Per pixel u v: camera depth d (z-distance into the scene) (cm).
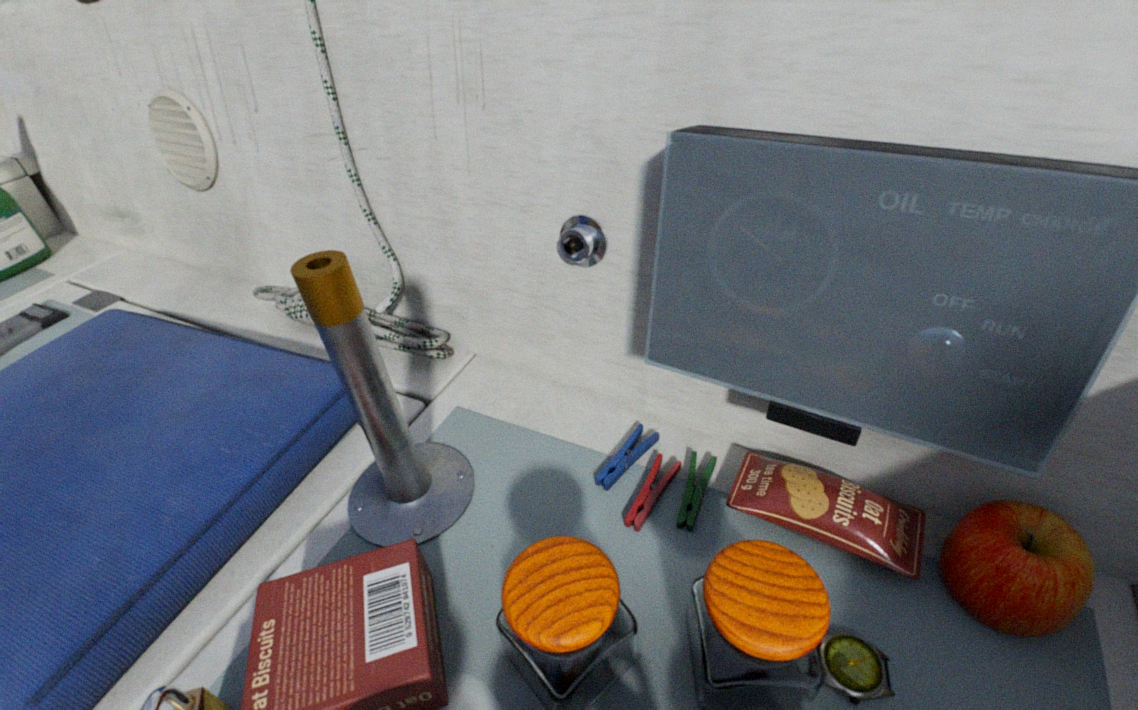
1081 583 30.2
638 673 33.4
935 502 40.3
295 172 61.6
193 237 76.4
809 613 26.9
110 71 68.9
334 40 51.5
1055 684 31.3
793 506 38.4
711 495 43.2
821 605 27.2
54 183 88.0
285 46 54.5
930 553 38.3
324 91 54.8
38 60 75.3
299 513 44.3
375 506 43.8
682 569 38.5
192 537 37.7
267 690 29.2
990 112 29.7
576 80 41.1
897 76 31.2
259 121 60.7
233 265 74.9
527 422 50.8
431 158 51.4
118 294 74.6
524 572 29.5
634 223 43.6
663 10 36.0
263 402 47.4
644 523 41.6
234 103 61.3
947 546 35.3
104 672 33.1
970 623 34.3
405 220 56.6
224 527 39.5
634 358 49.0
